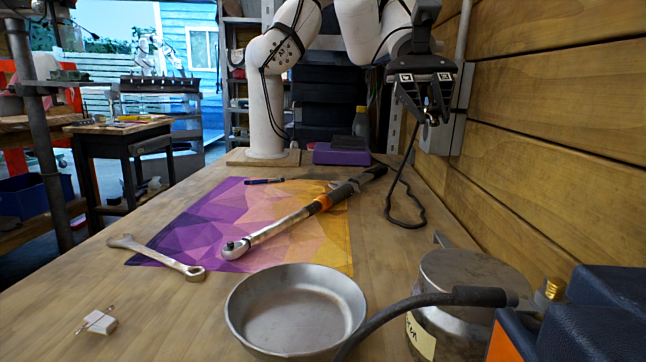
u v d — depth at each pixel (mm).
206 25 5276
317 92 1251
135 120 2192
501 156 436
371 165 900
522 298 226
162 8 5229
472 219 517
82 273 366
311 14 763
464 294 98
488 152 474
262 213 546
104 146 1908
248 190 656
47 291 334
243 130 3925
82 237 2249
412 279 379
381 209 587
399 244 461
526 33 391
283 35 746
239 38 3820
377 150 1564
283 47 752
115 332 284
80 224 2380
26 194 1766
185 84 2881
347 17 551
